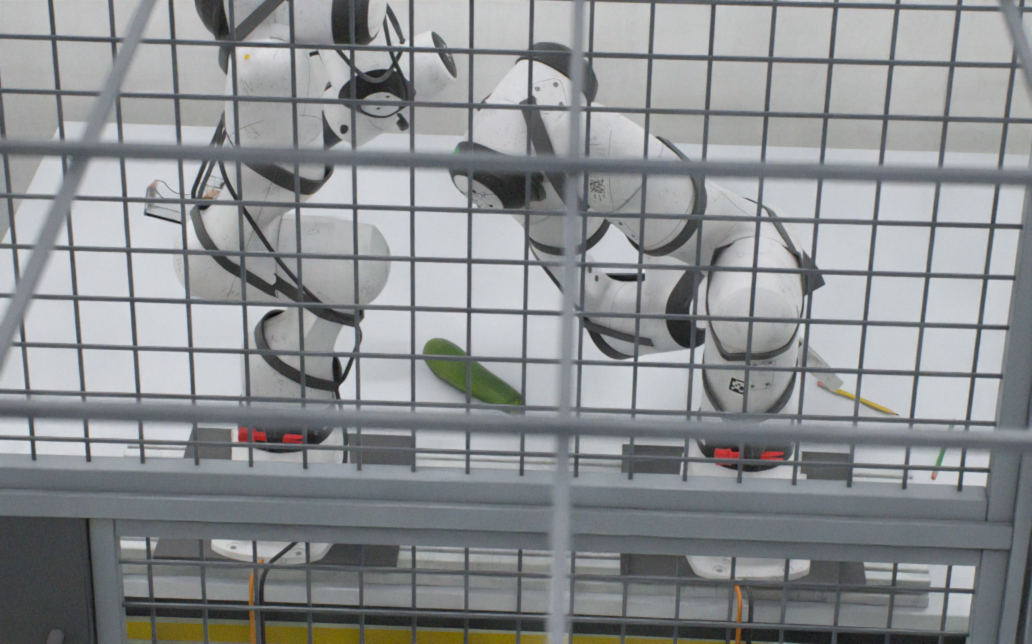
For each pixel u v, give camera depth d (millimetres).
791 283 2867
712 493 2287
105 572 2356
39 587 2358
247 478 2298
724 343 2872
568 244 477
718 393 2984
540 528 2304
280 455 3022
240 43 2093
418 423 416
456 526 2307
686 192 2868
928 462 3307
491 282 3721
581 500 2296
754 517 2290
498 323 3613
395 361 3514
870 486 2295
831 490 2288
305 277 2919
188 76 4260
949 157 4118
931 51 4187
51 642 2364
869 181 501
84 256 3772
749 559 2990
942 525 2286
